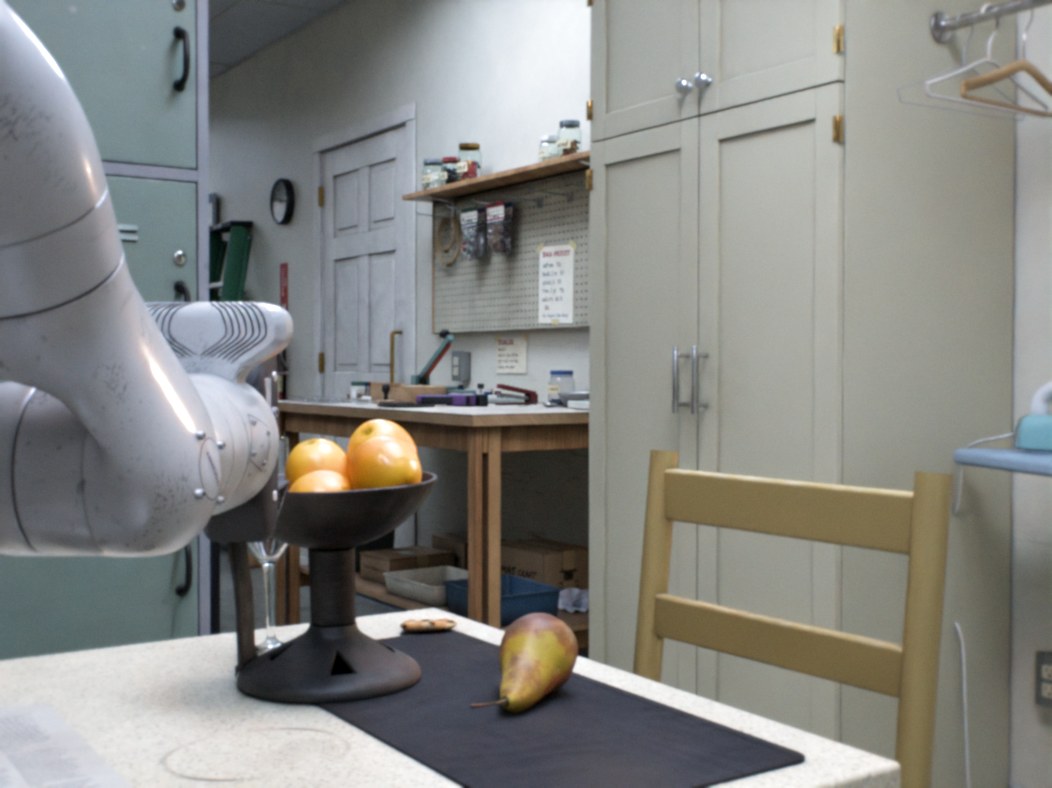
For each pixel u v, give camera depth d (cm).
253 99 653.2
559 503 422.9
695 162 277.5
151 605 210.2
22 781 86.5
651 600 144.2
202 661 121.8
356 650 111.0
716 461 272.9
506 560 407.9
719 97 270.8
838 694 245.6
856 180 245.5
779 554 258.2
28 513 46.4
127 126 206.5
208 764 90.4
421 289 502.6
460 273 468.7
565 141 396.6
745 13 264.9
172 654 124.7
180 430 47.2
